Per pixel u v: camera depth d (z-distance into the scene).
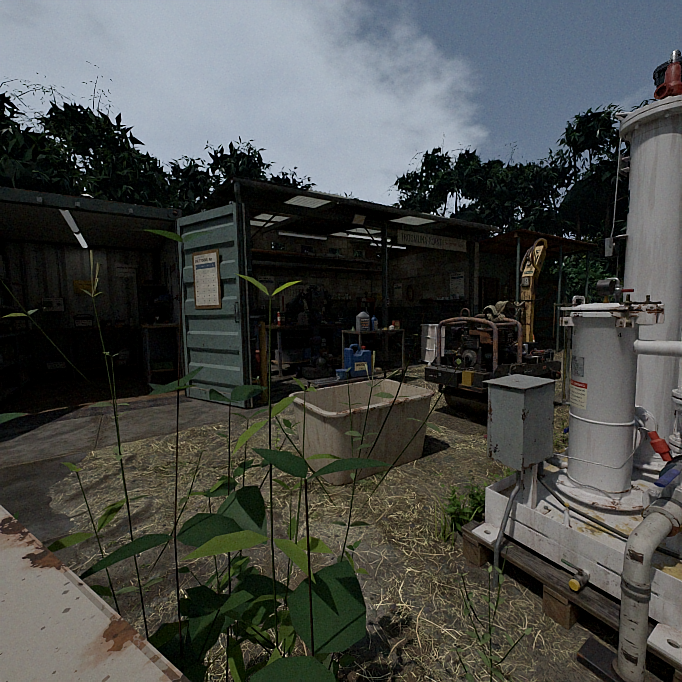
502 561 1.470
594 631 1.146
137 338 6.144
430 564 1.460
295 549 0.369
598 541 1.153
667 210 1.629
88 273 6.152
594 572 1.168
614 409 1.384
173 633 0.605
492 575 1.394
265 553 1.545
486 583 1.349
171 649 0.613
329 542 1.610
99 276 6.272
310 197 4.810
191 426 3.287
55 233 5.263
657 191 1.642
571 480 1.529
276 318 7.456
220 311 3.928
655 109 1.591
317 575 0.399
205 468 2.402
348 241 9.252
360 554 1.527
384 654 1.082
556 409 3.636
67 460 2.565
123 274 6.439
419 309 9.111
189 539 0.557
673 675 0.926
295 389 4.794
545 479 1.672
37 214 4.291
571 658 1.059
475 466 2.358
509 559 1.313
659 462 1.724
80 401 4.302
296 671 0.316
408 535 1.650
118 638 0.118
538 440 1.381
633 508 1.354
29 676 0.106
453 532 1.587
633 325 1.295
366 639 1.132
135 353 6.659
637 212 1.714
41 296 5.847
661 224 1.643
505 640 1.120
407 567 1.445
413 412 2.375
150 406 4.020
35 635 0.119
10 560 0.156
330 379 2.880
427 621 1.194
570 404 1.540
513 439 1.345
